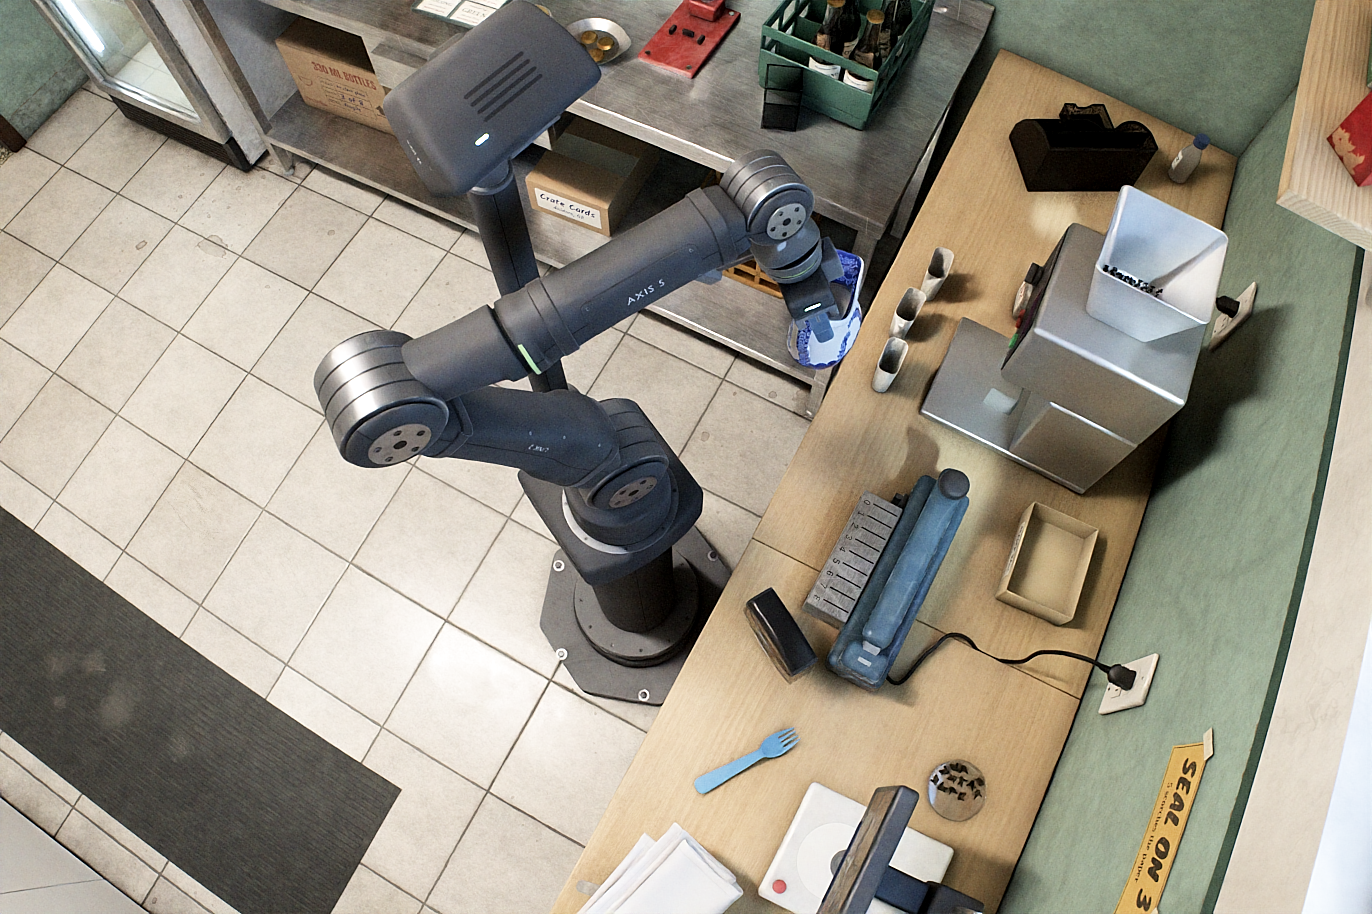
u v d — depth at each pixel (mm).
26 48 2487
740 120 1542
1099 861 905
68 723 1933
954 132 1956
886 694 1205
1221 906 653
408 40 1620
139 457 2207
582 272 765
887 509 1243
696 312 2174
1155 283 1059
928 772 1166
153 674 1991
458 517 2172
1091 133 1453
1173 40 1474
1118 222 1024
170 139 2627
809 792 1134
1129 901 794
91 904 1573
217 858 1839
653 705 2008
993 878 1113
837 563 1212
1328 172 732
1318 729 646
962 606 1254
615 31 1613
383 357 724
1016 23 1620
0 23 2383
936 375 1371
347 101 2310
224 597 2075
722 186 797
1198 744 824
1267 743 709
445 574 2117
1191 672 920
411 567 2121
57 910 1477
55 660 1991
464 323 754
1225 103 1524
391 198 2535
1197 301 962
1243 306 1238
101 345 2334
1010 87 1642
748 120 1543
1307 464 864
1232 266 1394
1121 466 1343
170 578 2087
